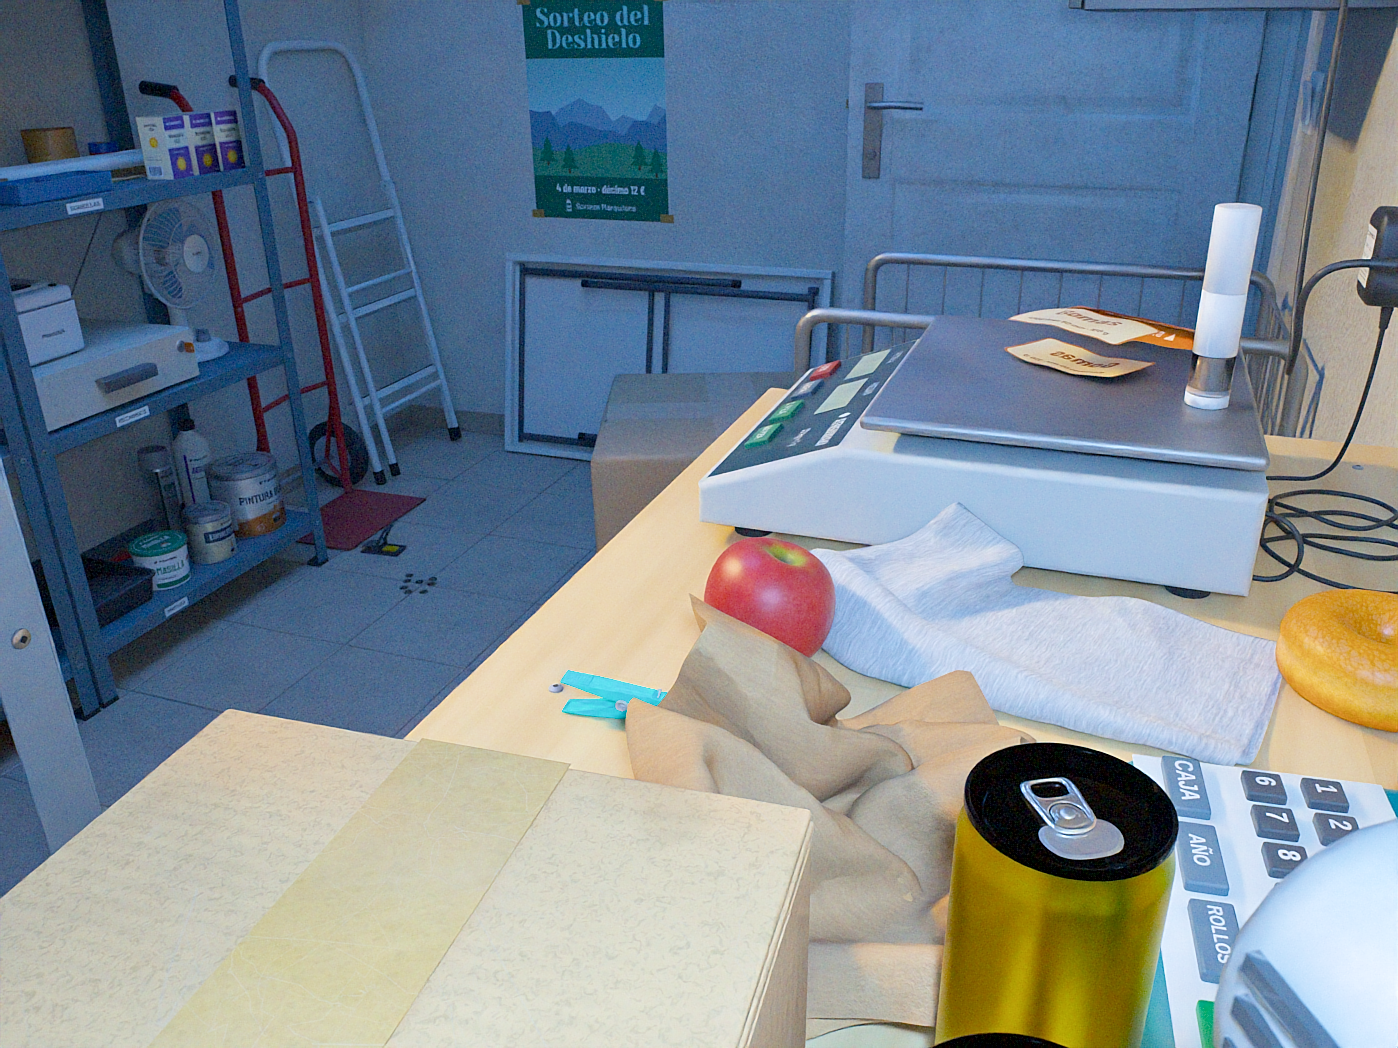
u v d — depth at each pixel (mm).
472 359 3570
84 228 2471
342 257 3308
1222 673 568
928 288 2808
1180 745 503
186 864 288
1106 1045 274
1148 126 2510
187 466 2676
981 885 269
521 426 3453
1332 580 669
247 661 2353
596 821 301
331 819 304
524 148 3229
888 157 2715
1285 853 380
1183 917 360
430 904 271
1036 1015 270
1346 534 728
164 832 299
